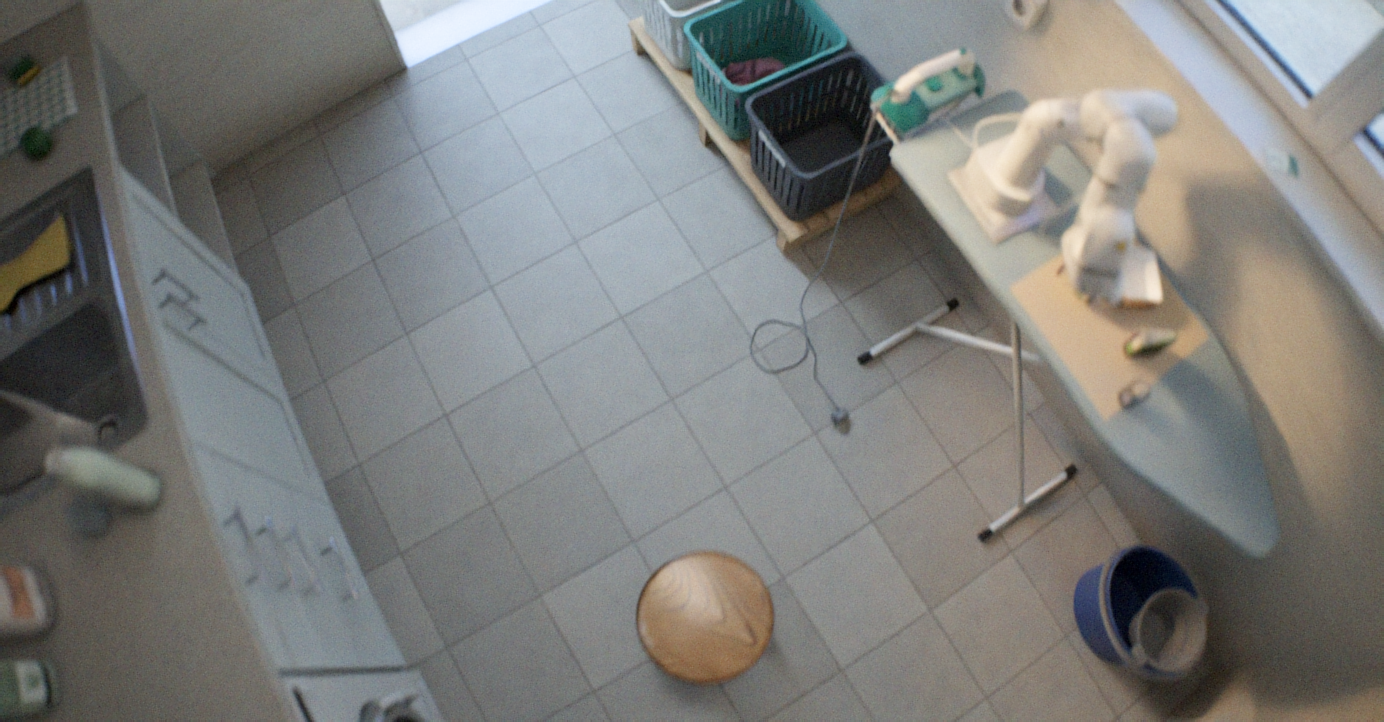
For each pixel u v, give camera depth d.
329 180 2.574
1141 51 1.374
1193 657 1.816
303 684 1.339
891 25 2.087
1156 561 1.982
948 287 2.478
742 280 2.469
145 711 1.168
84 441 1.573
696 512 2.223
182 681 1.192
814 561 2.182
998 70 1.798
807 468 2.272
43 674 1.147
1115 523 2.226
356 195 2.554
